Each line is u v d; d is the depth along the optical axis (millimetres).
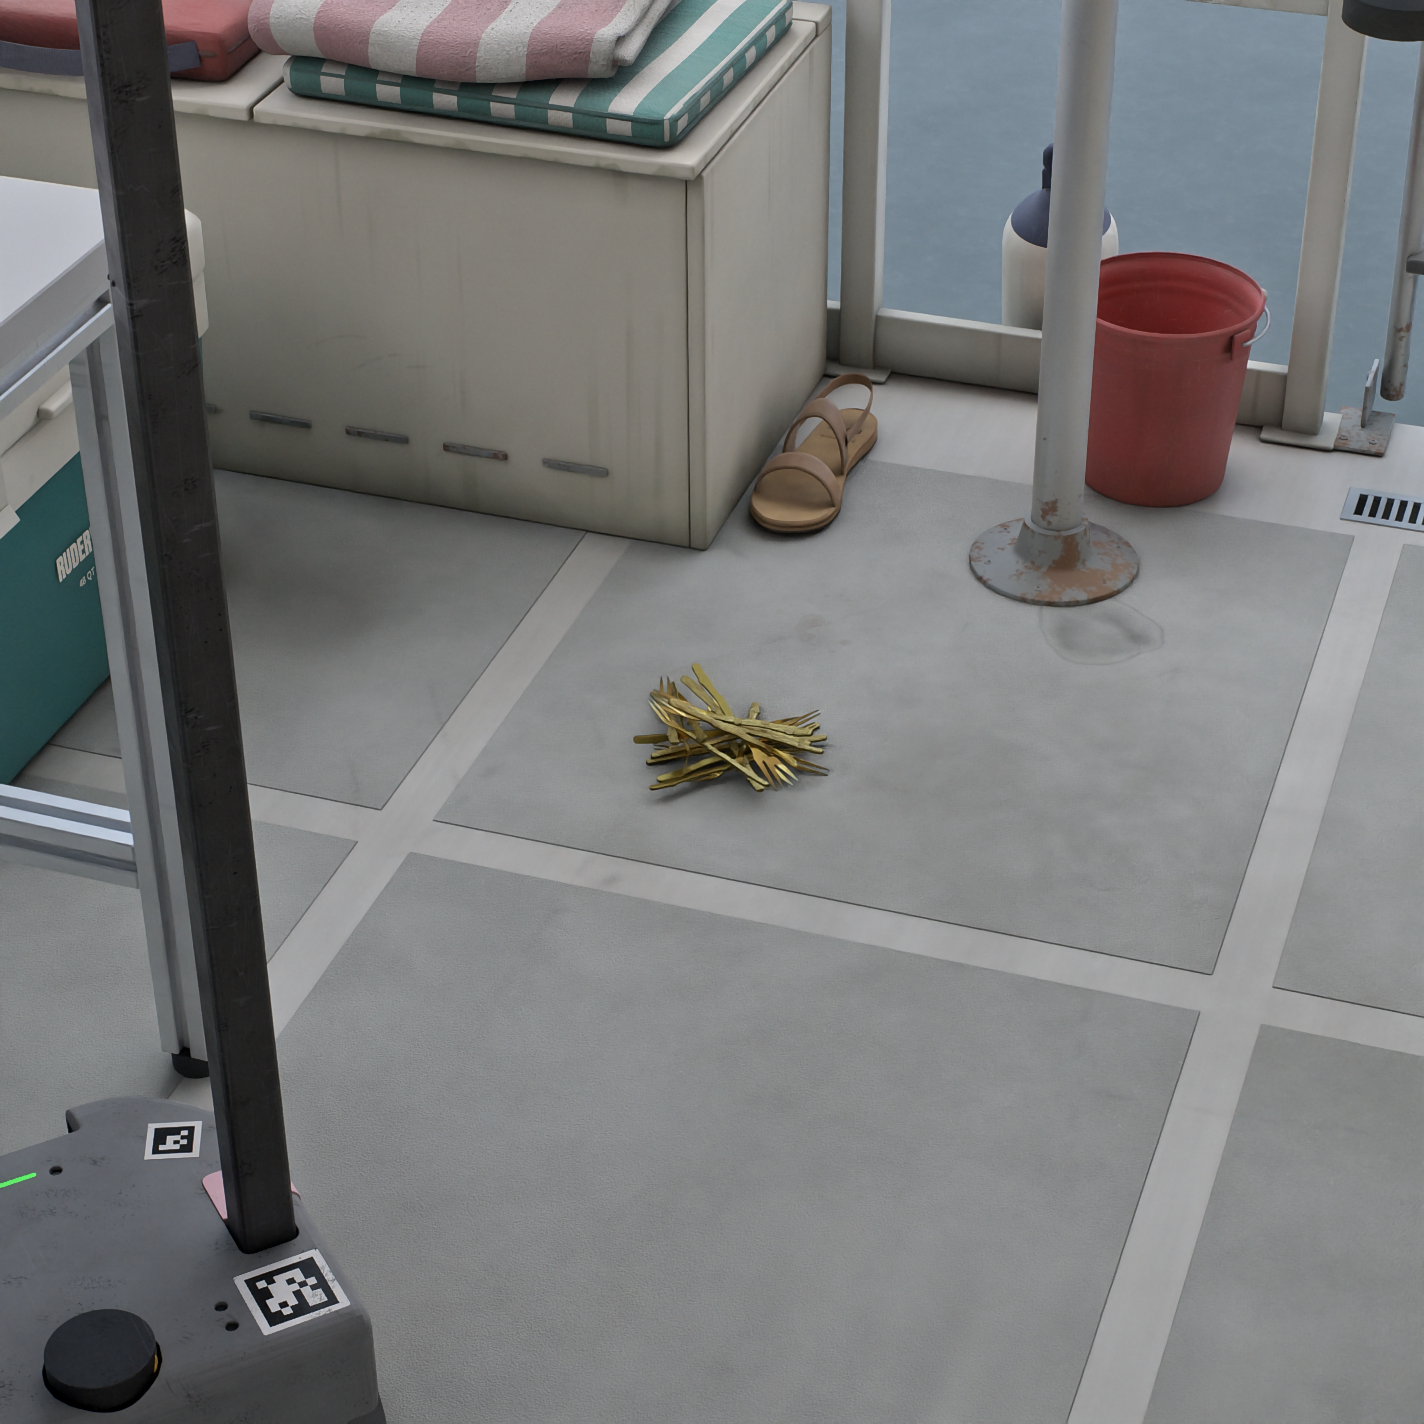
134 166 1598
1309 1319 2189
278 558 3091
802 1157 2336
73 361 2074
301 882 2633
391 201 2998
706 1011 2483
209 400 3201
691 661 2925
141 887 2323
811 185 3233
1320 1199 2293
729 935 2567
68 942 2564
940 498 3187
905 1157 2335
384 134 2934
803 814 2713
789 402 3301
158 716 2222
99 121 1591
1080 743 2805
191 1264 2013
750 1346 2169
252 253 3084
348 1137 2358
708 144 2885
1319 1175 2315
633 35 2940
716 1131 2361
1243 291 3153
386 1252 2251
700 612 3000
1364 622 2980
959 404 3364
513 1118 2375
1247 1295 2209
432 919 2588
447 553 3098
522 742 2811
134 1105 2146
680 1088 2404
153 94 1583
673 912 2594
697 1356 2162
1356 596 3021
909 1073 2417
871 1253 2248
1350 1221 2273
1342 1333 2177
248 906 1877
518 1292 2216
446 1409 2121
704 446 3031
